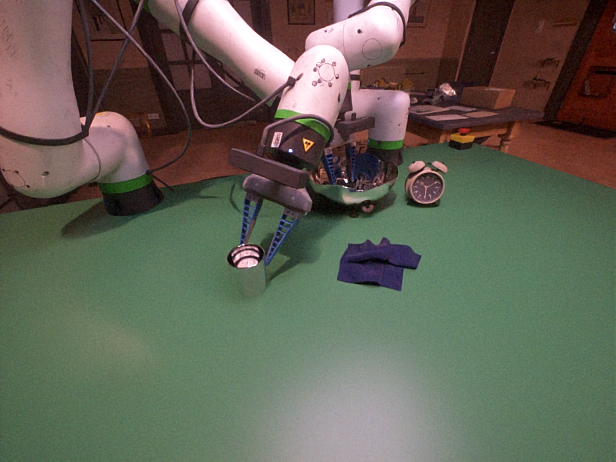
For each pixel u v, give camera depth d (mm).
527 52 4905
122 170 681
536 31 4681
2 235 661
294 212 461
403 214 713
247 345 403
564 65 4430
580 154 3277
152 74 3880
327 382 356
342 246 602
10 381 361
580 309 446
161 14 483
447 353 387
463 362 375
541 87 4826
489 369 366
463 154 1105
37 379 363
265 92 543
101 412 329
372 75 5130
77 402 338
